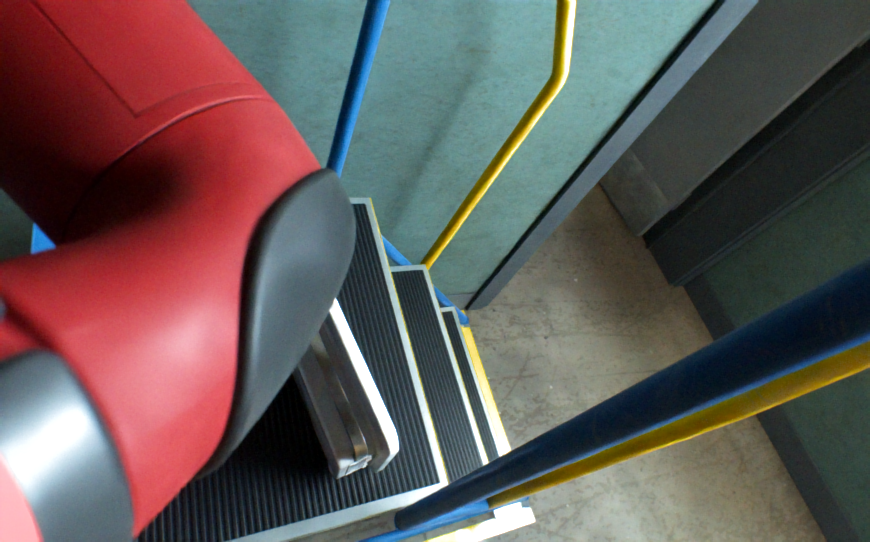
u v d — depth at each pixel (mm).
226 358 110
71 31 135
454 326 1376
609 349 1887
